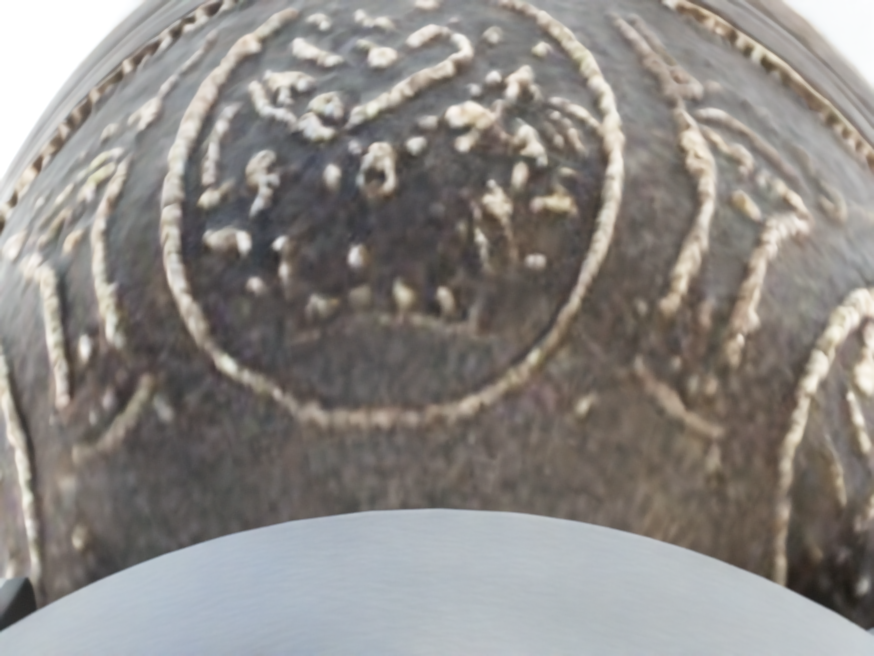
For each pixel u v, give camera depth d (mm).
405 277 220
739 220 229
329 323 219
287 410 218
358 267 221
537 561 91
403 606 85
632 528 216
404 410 216
